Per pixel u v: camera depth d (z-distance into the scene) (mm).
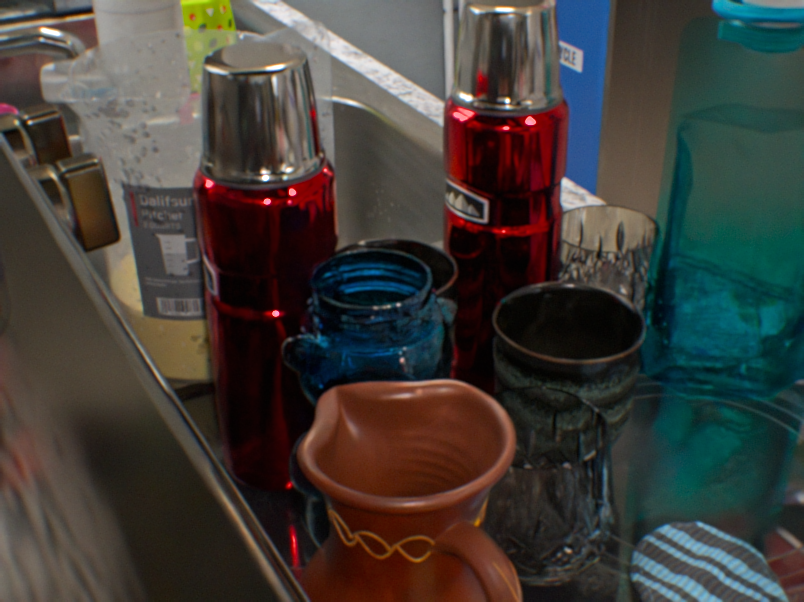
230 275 604
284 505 664
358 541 466
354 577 478
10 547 261
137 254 721
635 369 634
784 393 752
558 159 681
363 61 1326
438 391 500
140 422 301
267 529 647
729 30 648
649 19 1897
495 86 653
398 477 518
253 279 601
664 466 690
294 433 648
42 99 1505
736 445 706
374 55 3033
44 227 399
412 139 1126
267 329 613
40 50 1053
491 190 677
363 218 1257
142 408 307
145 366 327
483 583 442
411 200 1152
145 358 347
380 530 454
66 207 536
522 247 695
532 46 644
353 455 508
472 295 717
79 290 361
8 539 264
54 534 265
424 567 467
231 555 258
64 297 357
